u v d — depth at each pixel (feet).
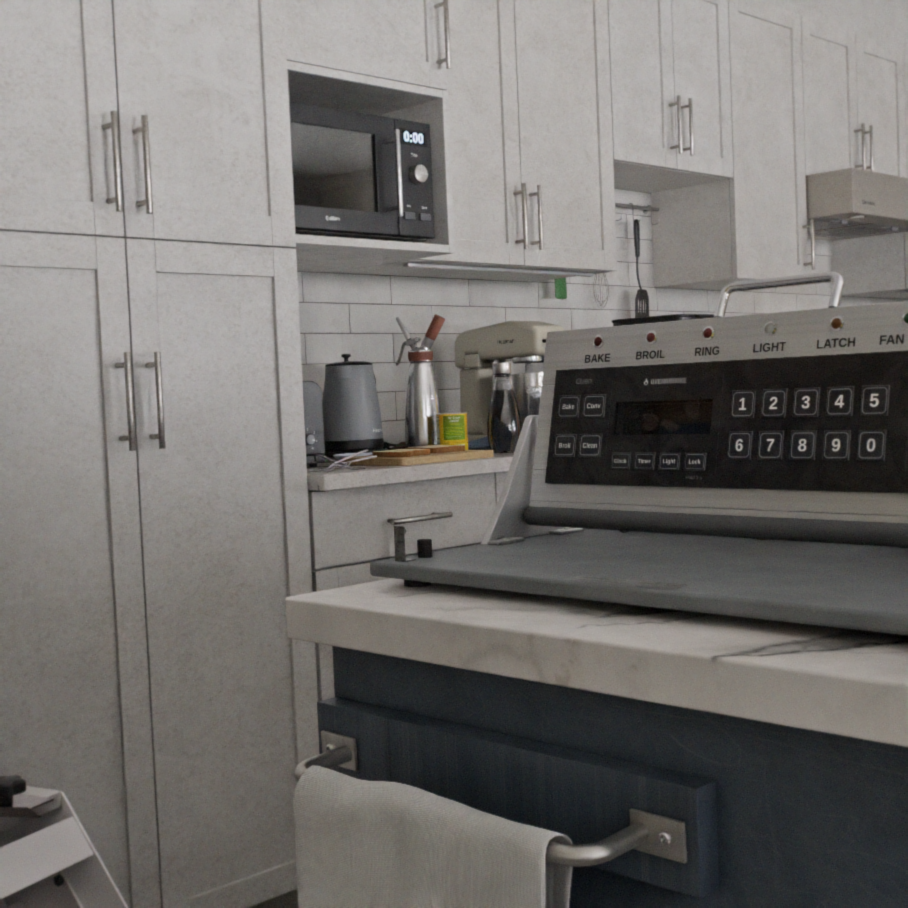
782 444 3.107
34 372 7.011
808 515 3.048
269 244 8.091
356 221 9.154
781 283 3.218
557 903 2.465
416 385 10.329
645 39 12.356
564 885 2.433
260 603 8.085
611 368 3.525
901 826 2.139
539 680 2.600
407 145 9.501
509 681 2.769
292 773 8.268
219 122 7.857
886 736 2.064
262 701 8.099
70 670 7.167
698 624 2.609
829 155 14.850
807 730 2.255
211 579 7.826
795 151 14.280
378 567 3.293
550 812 2.623
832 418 3.024
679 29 12.700
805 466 3.056
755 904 2.355
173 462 7.634
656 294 14.235
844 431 2.994
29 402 6.991
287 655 8.237
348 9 9.130
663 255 14.096
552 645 2.568
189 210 7.674
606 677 2.473
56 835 4.488
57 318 7.106
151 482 7.495
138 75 7.427
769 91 13.931
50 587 7.081
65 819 4.606
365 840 2.696
